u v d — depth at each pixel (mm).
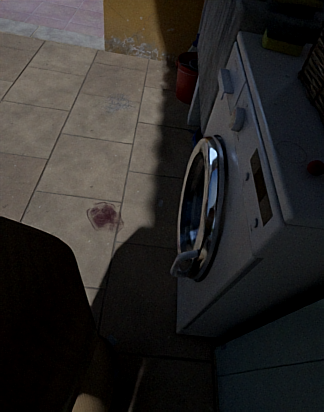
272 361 583
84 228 1236
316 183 386
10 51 2042
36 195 1305
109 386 689
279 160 405
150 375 933
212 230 627
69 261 142
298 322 513
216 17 1039
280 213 374
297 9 740
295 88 550
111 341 853
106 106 1807
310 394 459
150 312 1059
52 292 129
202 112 1066
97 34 2421
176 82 2123
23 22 2349
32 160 1433
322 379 436
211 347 1018
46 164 1436
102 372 703
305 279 504
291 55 647
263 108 487
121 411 864
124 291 1093
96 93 1881
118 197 1371
